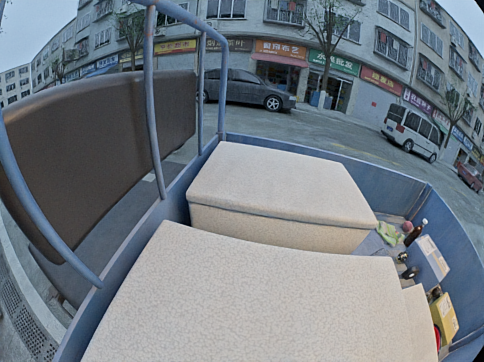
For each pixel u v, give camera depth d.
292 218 0.386
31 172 0.091
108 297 0.200
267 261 0.268
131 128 0.253
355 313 0.172
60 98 0.109
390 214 0.794
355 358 0.106
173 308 0.186
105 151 0.207
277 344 0.151
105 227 0.383
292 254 0.281
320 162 0.613
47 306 0.452
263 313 0.192
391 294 0.181
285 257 0.275
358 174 0.729
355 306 0.183
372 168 0.688
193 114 0.491
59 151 0.127
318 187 0.467
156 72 0.277
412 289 0.249
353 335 0.141
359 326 0.151
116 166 0.237
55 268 0.231
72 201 0.156
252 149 0.645
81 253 0.296
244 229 0.437
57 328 0.375
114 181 0.237
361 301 0.188
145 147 0.306
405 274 0.418
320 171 0.551
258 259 0.271
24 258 0.610
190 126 0.491
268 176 0.494
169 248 0.272
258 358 0.135
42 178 0.107
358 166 0.707
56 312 0.463
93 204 0.196
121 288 0.192
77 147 0.154
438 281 0.253
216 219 0.435
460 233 0.276
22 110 0.065
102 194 0.213
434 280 0.278
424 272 0.352
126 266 0.259
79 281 0.236
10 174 0.056
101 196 0.212
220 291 0.219
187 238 0.295
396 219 0.763
